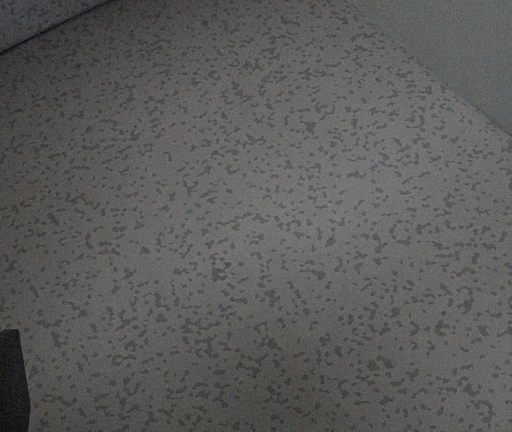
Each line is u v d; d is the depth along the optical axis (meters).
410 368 0.250
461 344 0.253
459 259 0.268
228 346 0.258
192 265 0.273
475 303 0.260
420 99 0.303
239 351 0.257
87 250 0.279
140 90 0.314
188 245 0.277
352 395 0.247
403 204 0.280
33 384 0.255
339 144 0.295
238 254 0.274
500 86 0.510
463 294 0.261
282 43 0.321
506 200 0.278
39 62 0.325
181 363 0.256
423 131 0.295
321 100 0.305
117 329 0.263
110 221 0.284
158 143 0.300
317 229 0.277
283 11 0.330
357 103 0.304
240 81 0.313
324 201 0.283
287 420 0.244
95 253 0.278
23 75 0.322
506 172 0.284
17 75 0.322
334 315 0.261
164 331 0.262
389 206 0.280
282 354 0.255
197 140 0.300
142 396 0.251
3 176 0.297
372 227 0.276
